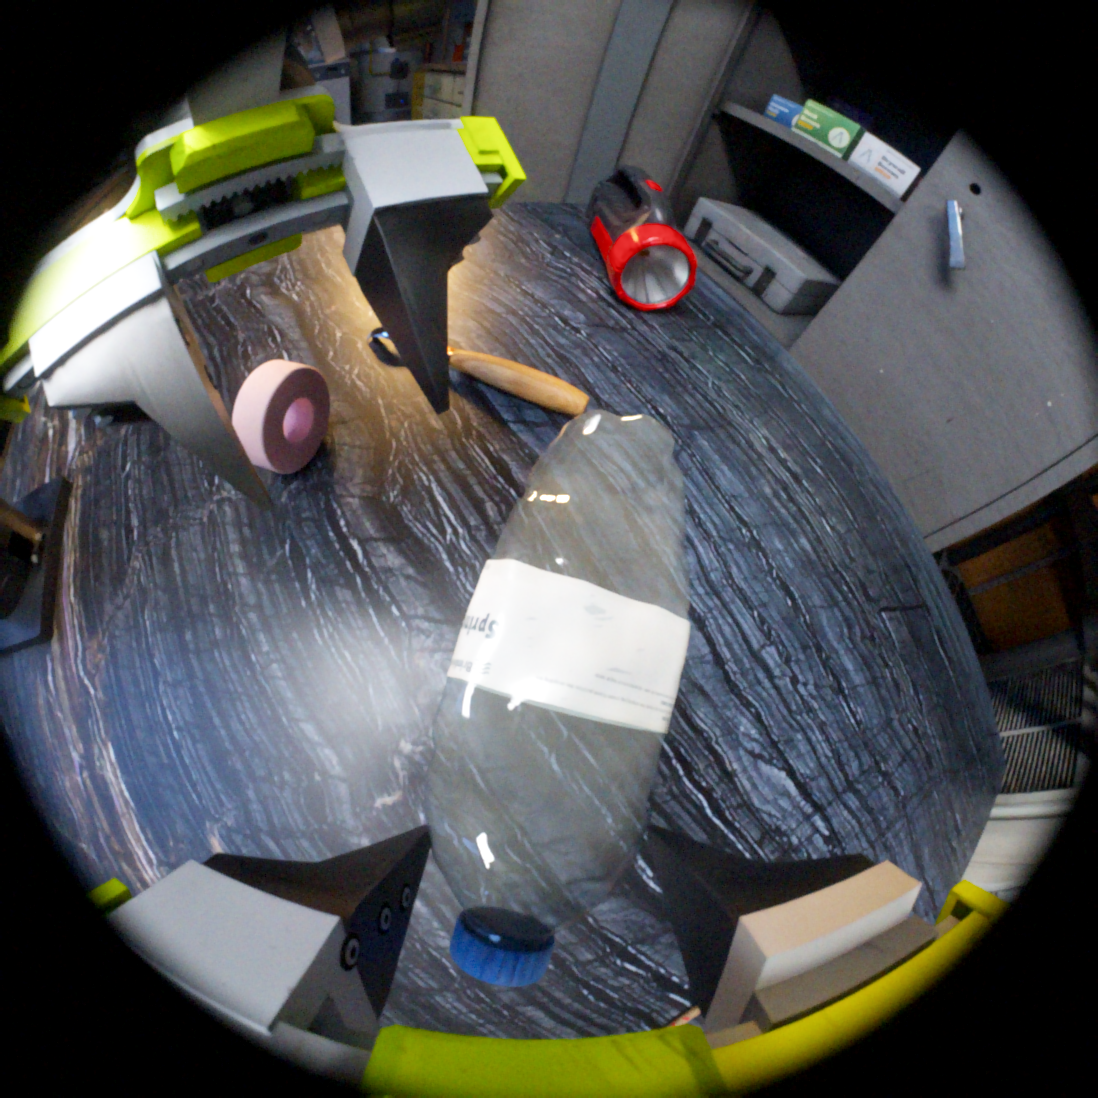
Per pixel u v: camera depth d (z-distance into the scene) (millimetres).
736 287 636
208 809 130
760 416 339
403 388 262
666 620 131
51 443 167
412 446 244
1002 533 513
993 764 244
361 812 155
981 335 271
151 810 115
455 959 67
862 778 213
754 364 379
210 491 199
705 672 224
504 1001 120
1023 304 191
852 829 194
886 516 336
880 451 495
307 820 146
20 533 111
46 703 105
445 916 140
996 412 295
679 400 318
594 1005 125
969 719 259
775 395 363
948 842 195
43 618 117
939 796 216
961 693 270
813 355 531
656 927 153
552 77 349
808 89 357
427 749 176
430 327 94
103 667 136
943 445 391
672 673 126
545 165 516
